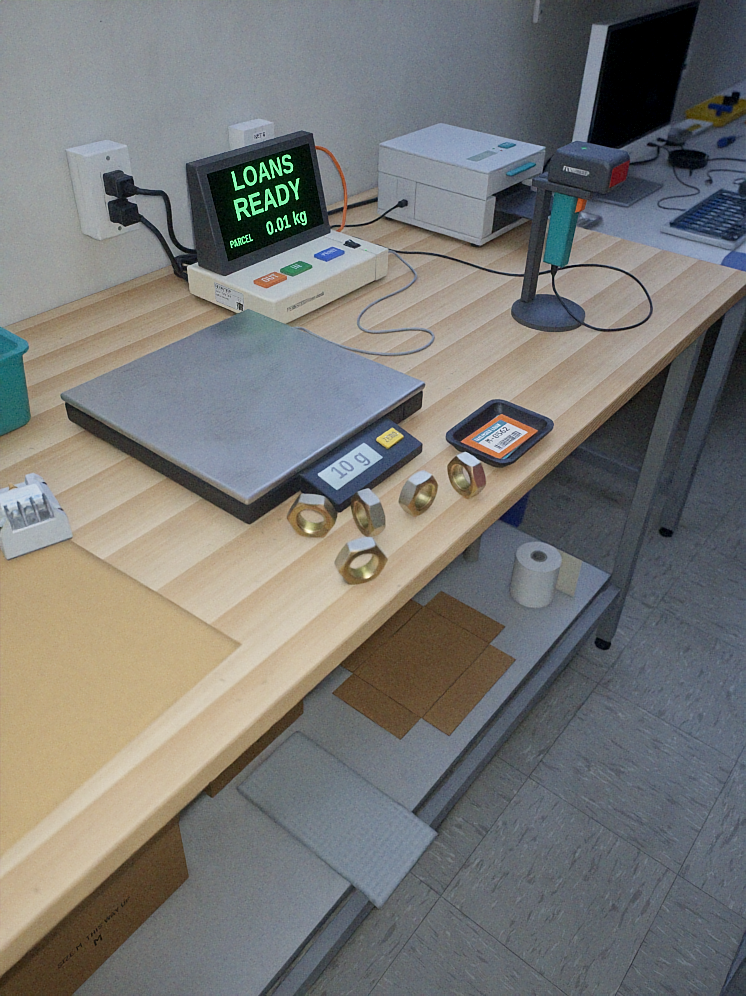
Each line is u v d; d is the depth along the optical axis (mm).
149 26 1187
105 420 932
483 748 1487
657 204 2160
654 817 1615
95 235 1210
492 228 1473
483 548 1881
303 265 1253
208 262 1230
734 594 2104
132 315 1232
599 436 2651
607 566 2171
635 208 2133
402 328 1218
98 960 1162
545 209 1193
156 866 1182
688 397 2855
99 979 1160
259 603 777
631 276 1392
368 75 1575
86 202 1186
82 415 963
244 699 691
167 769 638
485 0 1765
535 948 1419
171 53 1231
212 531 856
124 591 784
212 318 1233
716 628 2011
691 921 1465
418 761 1441
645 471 1643
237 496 834
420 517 884
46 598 774
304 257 1290
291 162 1279
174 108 1271
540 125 2151
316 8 1412
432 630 1677
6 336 959
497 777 1671
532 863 1535
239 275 1230
